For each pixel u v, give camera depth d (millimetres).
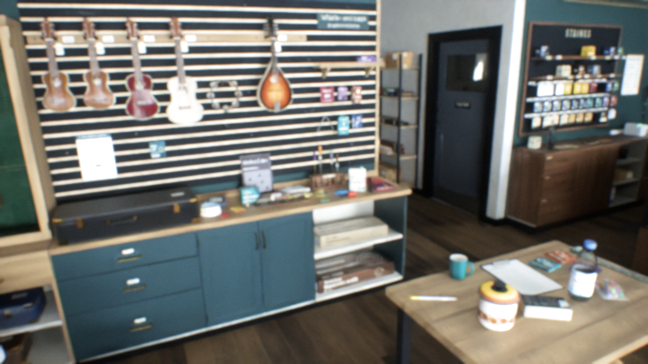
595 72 4501
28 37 2348
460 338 1525
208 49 2793
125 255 2423
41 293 2488
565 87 4385
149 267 2499
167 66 2714
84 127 2601
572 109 4678
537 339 1502
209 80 2845
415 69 5370
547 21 4221
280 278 2896
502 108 4326
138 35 2498
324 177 3171
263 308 2899
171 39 2662
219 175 3037
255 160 3107
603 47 4647
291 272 2920
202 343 2785
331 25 3098
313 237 2924
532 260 2083
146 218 2445
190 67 2787
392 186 3179
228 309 2788
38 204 2310
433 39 5116
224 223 2615
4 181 2481
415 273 3654
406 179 6105
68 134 2585
